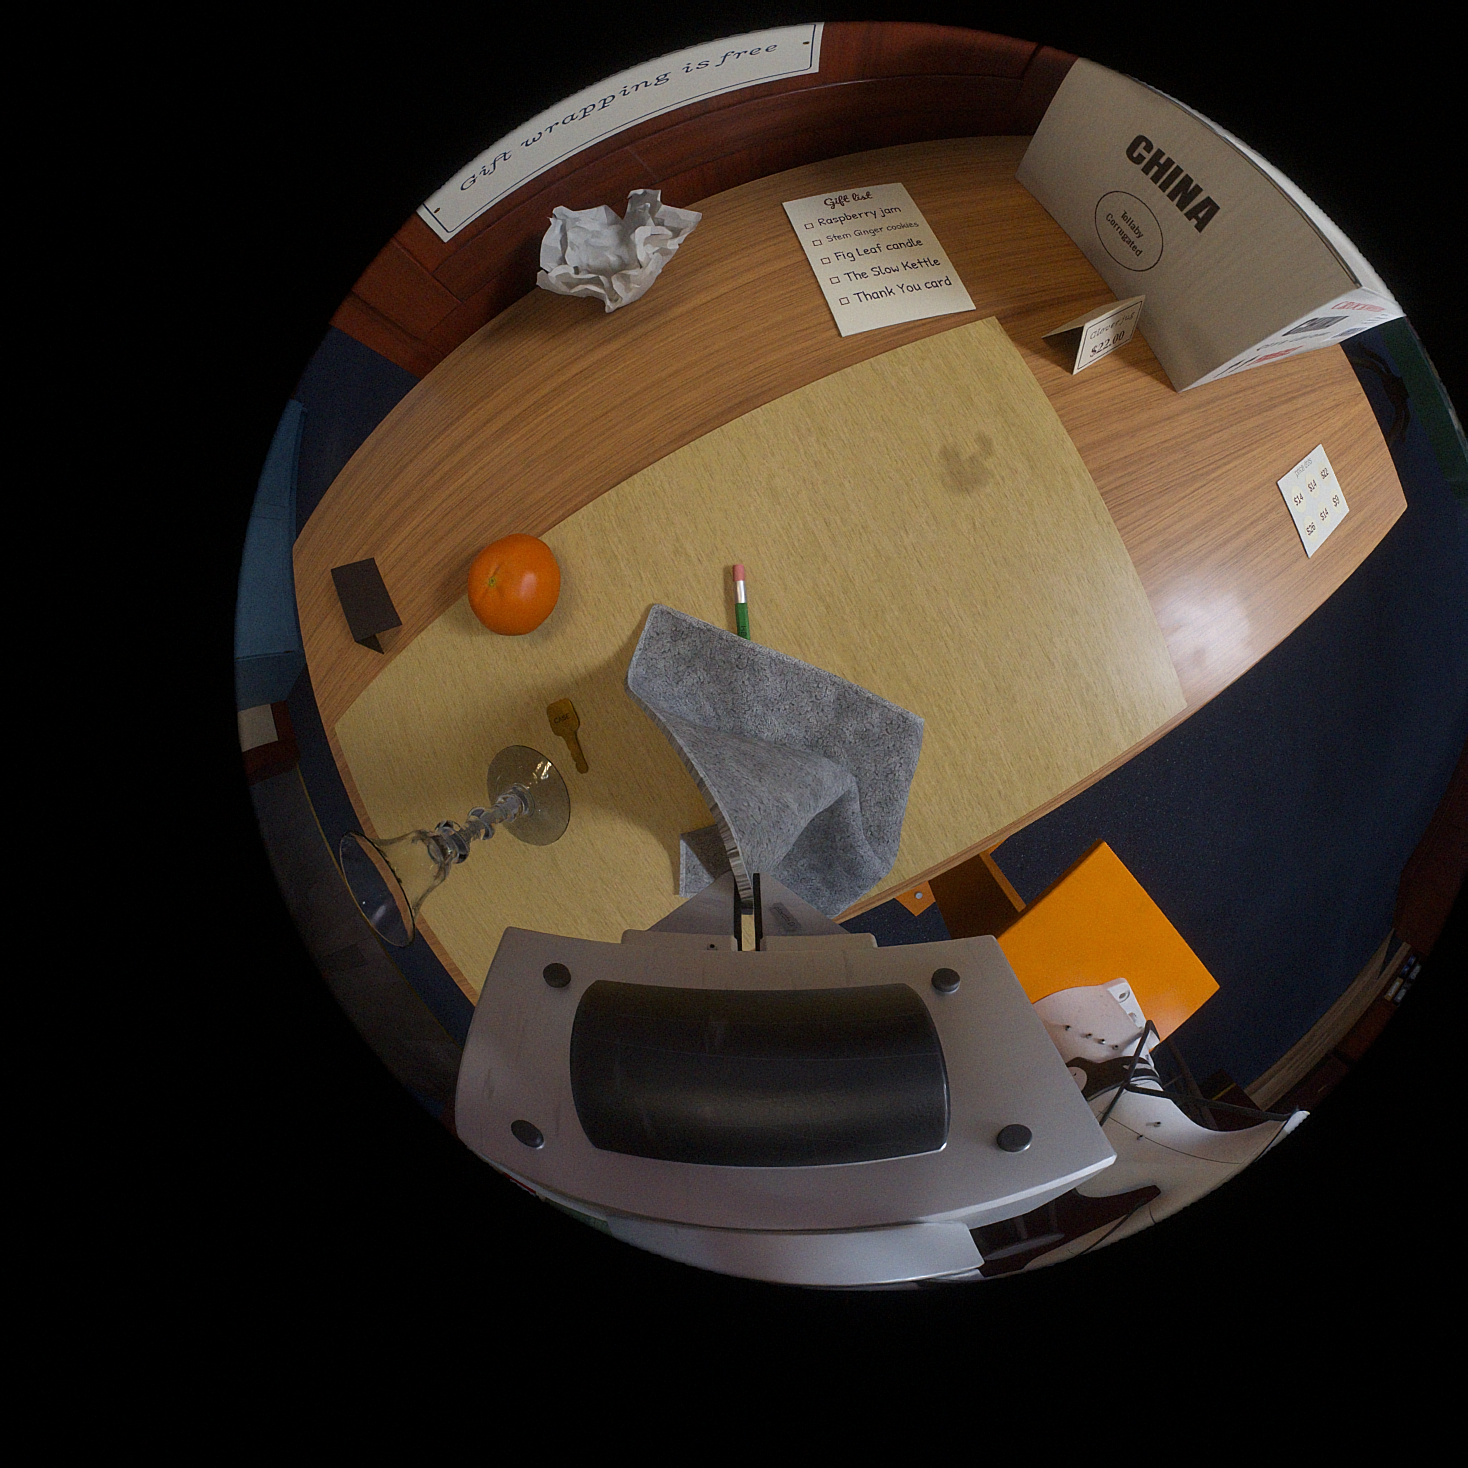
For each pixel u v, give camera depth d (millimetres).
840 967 98
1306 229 114
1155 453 331
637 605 305
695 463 303
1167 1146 195
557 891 309
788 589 312
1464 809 1240
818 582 314
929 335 314
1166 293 272
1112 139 190
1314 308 161
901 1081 60
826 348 309
